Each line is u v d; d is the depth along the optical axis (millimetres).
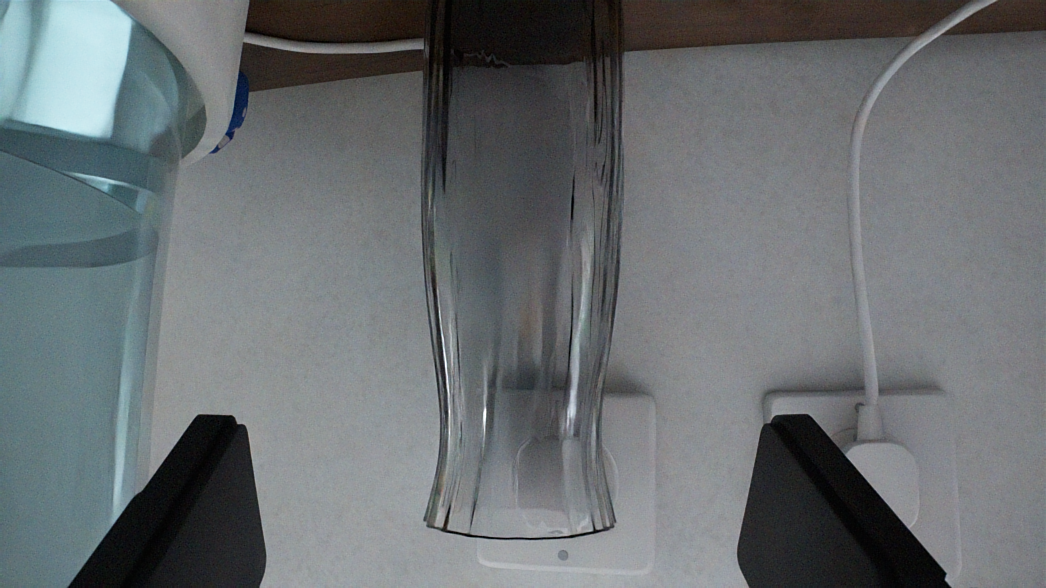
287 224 370
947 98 306
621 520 295
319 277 359
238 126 328
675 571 294
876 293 298
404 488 328
